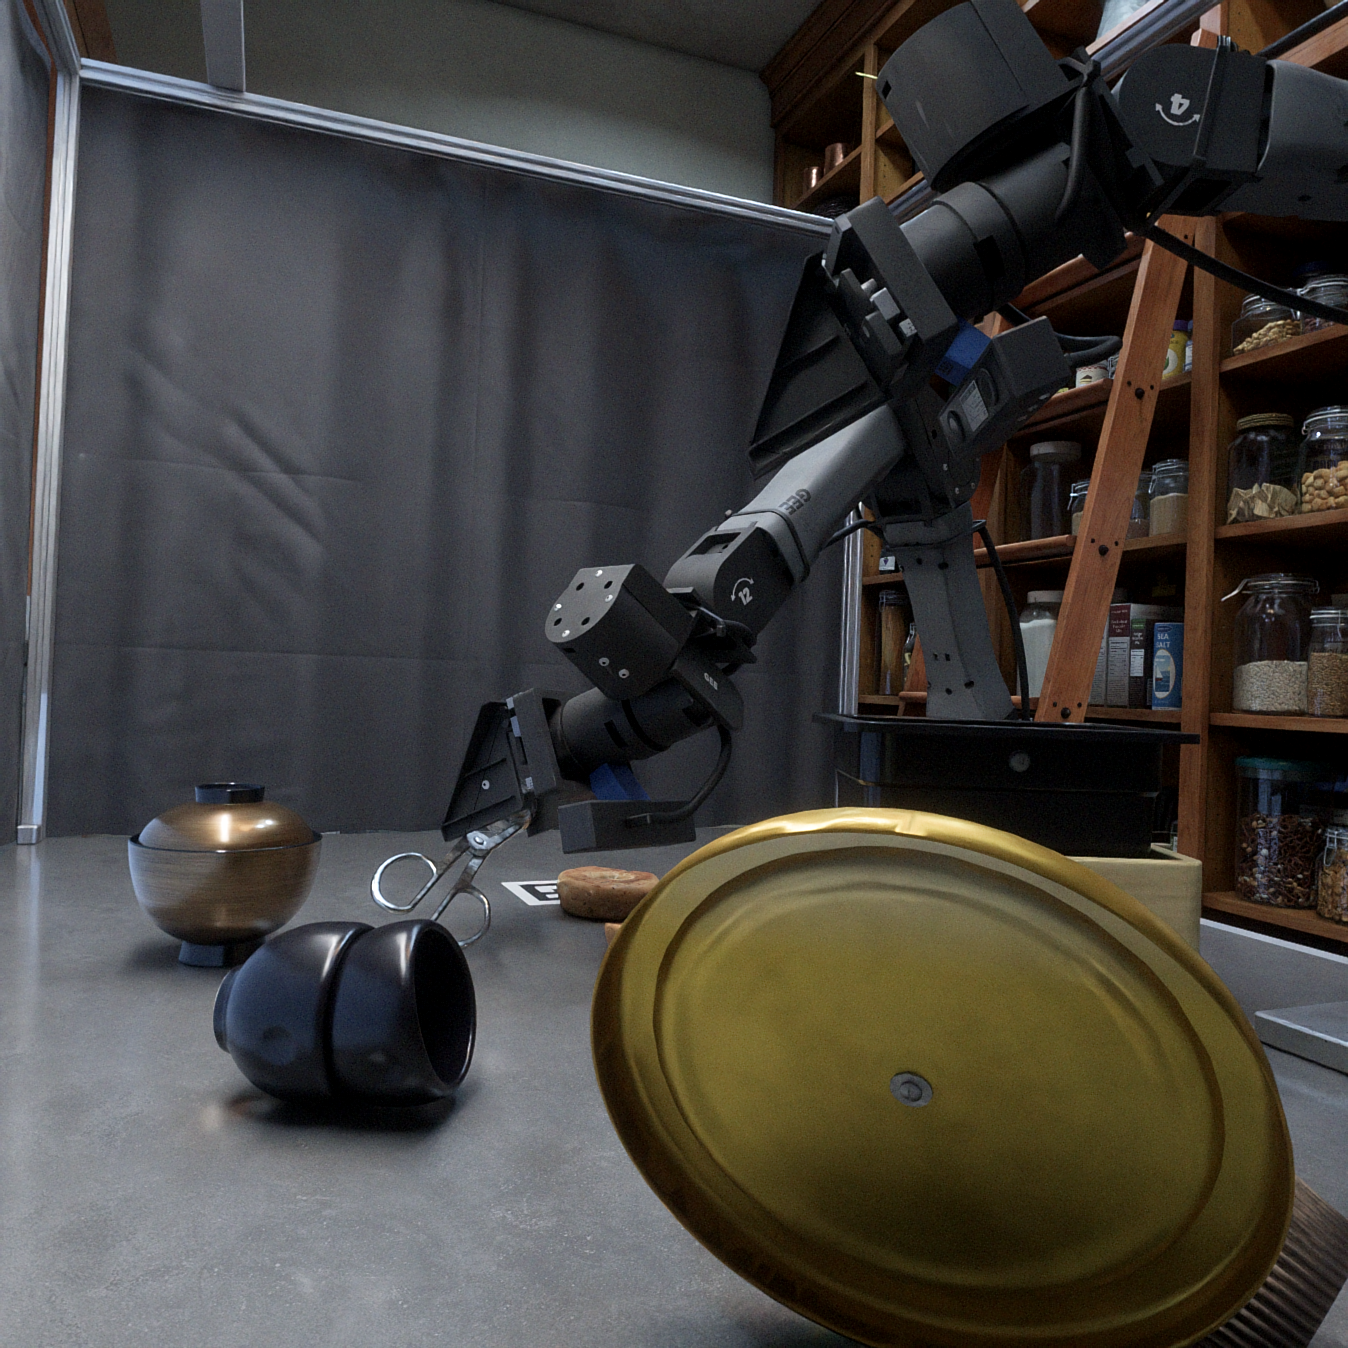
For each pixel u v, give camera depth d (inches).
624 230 51.75
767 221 53.25
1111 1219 10.32
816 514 29.55
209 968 25.21
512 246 49.57
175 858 24.13
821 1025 10.78
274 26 122.49
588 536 50.73
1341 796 77.82
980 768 20.15
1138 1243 10.20
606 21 135.10
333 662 46.82
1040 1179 10.49
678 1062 11.59
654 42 139.23
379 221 47.75
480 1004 23.31
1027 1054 9.97
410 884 36.09
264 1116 17.05
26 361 40.88
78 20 91.31
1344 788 77.80
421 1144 16.28
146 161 44.25
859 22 124.52
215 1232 13.49
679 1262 13.24
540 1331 11.72
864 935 10.13
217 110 44.36
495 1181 15.18
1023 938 9.47
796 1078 11.19
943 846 9.45
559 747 27.88
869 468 31.15
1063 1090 9.98
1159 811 95.70
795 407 20.13
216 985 23.90
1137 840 20.30
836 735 23.45
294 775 45.88
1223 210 21.25
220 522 45.63
